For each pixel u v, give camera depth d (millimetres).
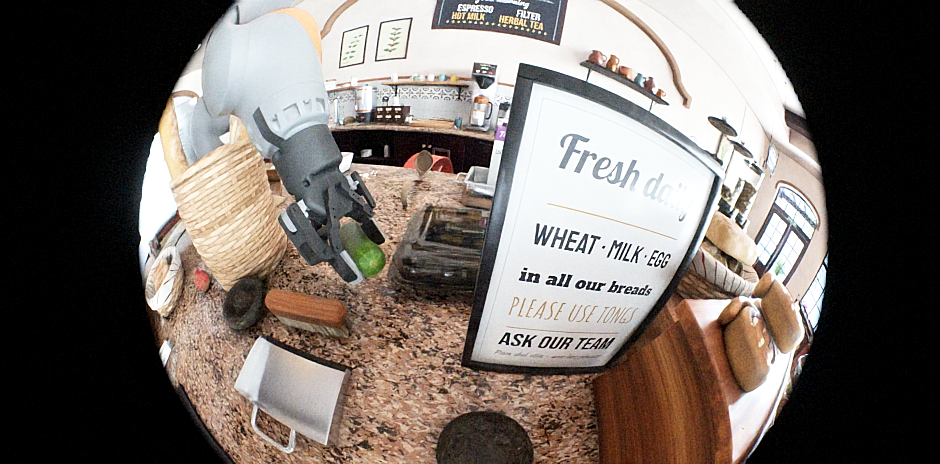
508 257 159
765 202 1442
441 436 143
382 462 109
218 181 111
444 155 1978
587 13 1205
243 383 87
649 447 77
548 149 121
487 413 167
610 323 189
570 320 187
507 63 1818
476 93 1919
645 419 106
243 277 192
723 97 1132
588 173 126
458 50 1748
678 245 142
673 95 1554
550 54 1677
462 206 563
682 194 121
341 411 140
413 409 173
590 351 213
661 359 126
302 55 87
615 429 134
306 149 129
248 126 83
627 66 1538
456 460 112
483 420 154
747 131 1177
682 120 1721
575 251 152
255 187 196
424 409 176
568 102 106
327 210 160
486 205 554
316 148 137
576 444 147
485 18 1442
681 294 198
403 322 265
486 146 1887
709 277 151
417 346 241
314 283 275
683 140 97
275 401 106
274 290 184
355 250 186
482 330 199
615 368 188
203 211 95
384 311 272
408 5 1297
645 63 1424
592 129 112
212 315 122
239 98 58
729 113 1232
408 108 2047
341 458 94
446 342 254
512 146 117
